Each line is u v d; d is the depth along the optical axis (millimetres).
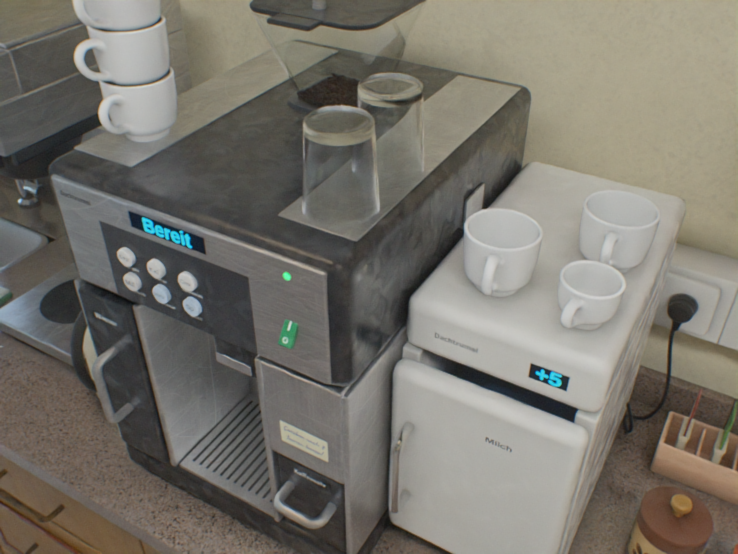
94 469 1081
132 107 779
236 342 764
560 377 711
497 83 954
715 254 1054
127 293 825
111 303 854
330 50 1055
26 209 1674
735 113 948
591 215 759
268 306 704
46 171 1128
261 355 754
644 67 976
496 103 902
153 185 743
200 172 765
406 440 836
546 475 747
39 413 1170
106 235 785
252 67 1001
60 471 1078
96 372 884
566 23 999
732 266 1030
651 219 782
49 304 1336
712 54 926
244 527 1001
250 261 683
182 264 741
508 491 791
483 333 734
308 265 649
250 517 968
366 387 756
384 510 943
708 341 1140
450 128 845
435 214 778
